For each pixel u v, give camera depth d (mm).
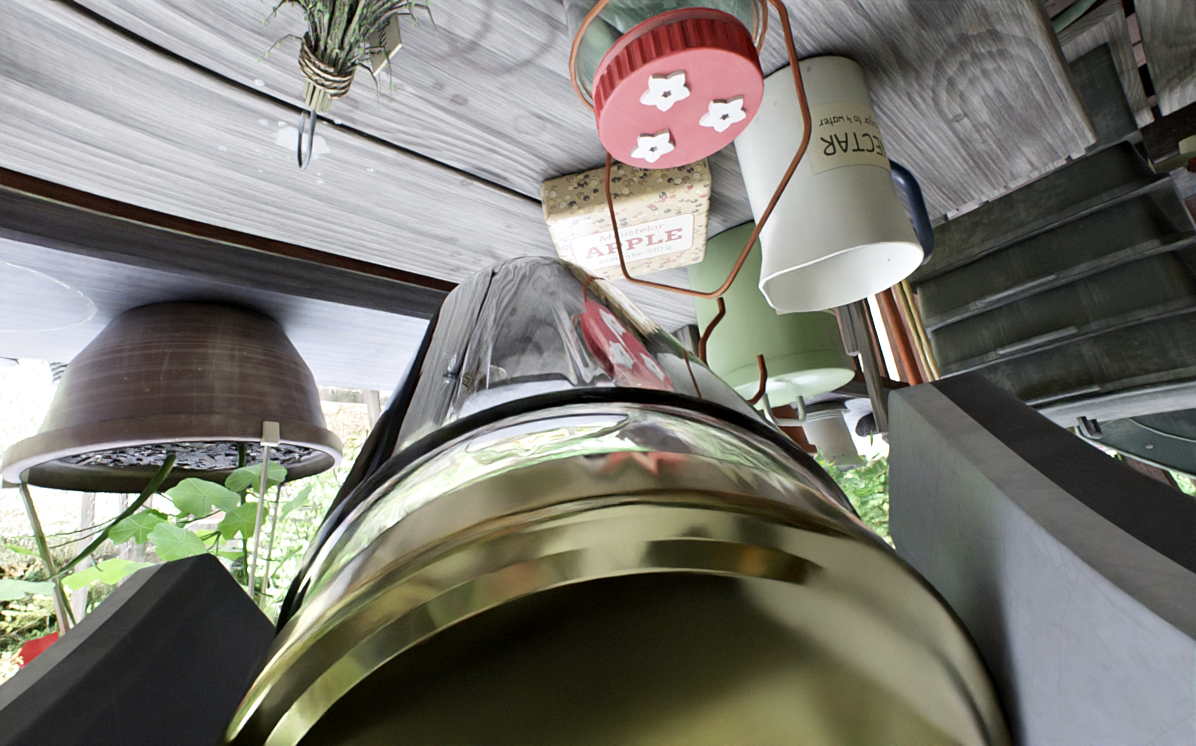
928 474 53
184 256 488
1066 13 1137
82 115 339
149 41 307
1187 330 1122
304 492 586
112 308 524
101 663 53
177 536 484
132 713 53
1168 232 1152
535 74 346
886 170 354
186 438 455
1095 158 1221
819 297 412
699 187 419
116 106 333
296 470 661
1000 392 51
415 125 369
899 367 2083
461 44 319
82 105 333
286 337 583
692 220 458
